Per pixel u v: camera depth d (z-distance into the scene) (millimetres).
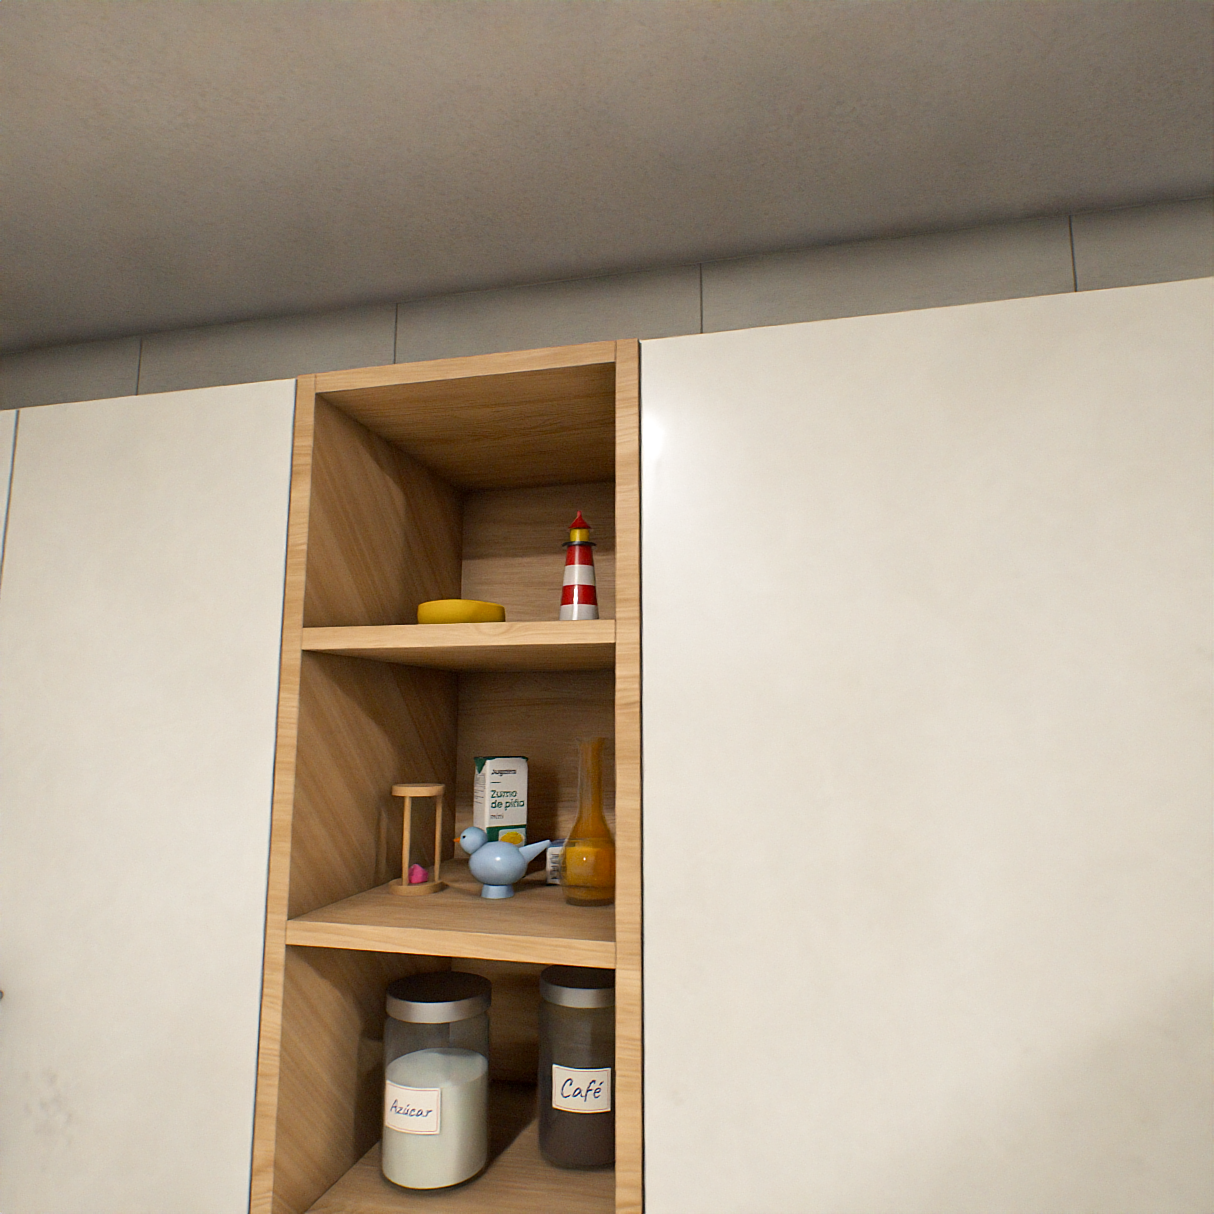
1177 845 512
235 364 1141
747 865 572
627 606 618
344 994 726
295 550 694
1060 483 557
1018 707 545
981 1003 526
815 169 829
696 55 687
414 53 686
